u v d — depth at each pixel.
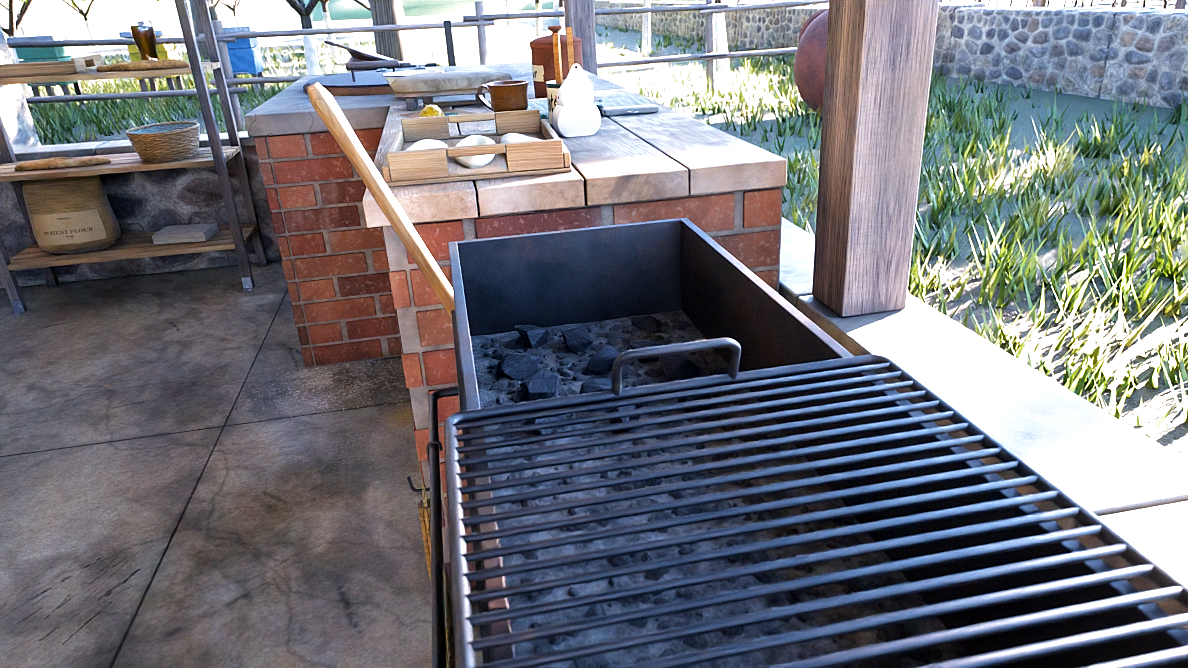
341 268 2.599
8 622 1.641
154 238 3.458
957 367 1.182
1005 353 1.217
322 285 2.610
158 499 2.022
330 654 1.512
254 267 3.776
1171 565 0.777
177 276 3.704
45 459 2.233
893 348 1.252
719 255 1.018
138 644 1.564
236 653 1.528
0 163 3.464
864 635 0.604
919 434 0.580
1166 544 0.805
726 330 1.028
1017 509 0.510
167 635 1.582
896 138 1.265
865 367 0.680
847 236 1.316
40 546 1.869
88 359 2.863
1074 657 0.477
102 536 1.891
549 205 1.370
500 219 1.377
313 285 2.605
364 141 2.470
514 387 1.011
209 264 3.796
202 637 1.571
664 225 1.167
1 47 5.605
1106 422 1.021
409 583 1.683
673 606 0.430
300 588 1.687
